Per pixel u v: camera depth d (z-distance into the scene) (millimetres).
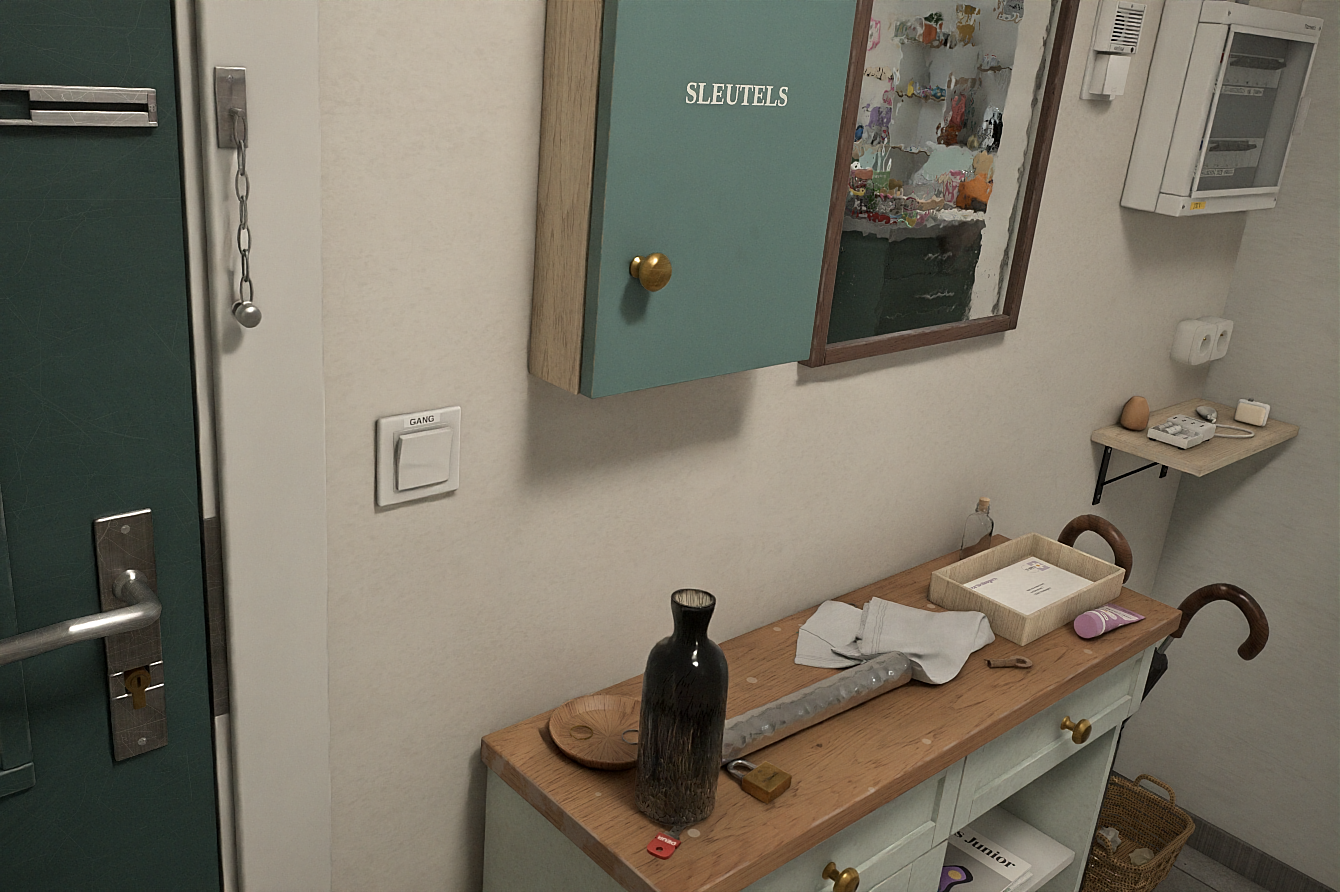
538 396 1122
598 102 965
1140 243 1862
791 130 1105
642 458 1246
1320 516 2103
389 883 1191
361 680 1086
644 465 1251
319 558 994
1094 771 1723
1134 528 2209
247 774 1014
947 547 1750
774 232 1133
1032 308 1698
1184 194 1703
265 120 847
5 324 788
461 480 1091
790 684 1337
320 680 1035
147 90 794
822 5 1081
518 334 1082
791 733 1224
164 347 865
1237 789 2305
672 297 1068
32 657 871
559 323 1054
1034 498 1891
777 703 1224
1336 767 2156
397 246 969
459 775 1210
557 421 1148
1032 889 1695
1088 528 1685
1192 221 1964
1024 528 1901
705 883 1015
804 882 1183
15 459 819
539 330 1079
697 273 1080
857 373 1459
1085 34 1566
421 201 971
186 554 928
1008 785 1437
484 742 1187
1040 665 1429
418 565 1088
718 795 1133
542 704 1261
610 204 985
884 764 1205
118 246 821
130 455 873
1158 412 2092
